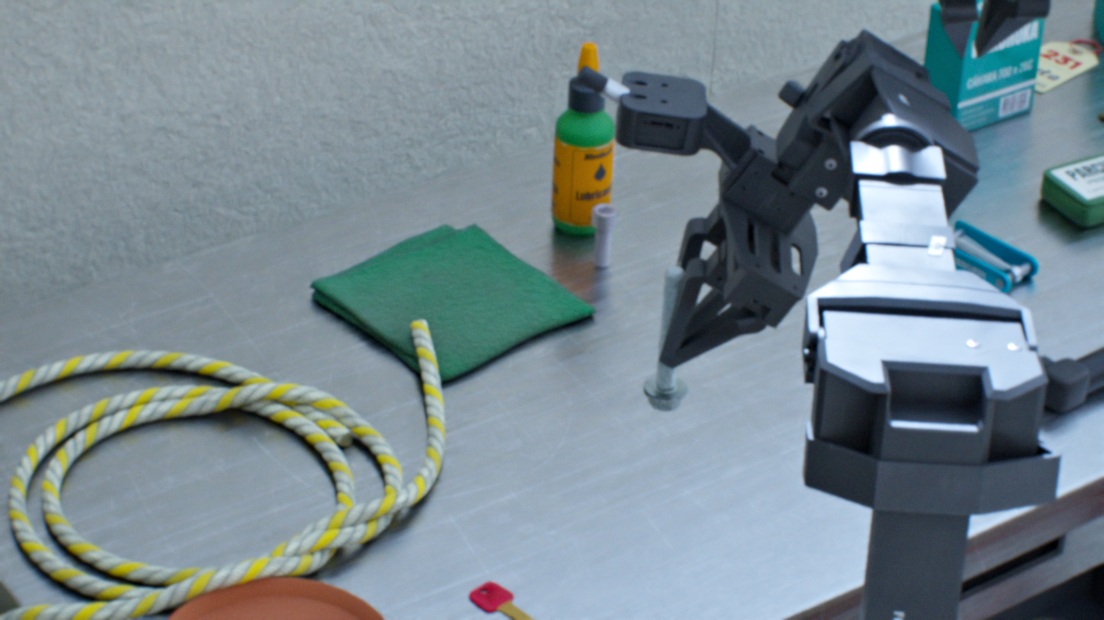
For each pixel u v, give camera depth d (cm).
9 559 154.7
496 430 168.0
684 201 193.4
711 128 140.1
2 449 164.1
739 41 251.6
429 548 157.4
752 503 162.4
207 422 167.5
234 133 220.9
